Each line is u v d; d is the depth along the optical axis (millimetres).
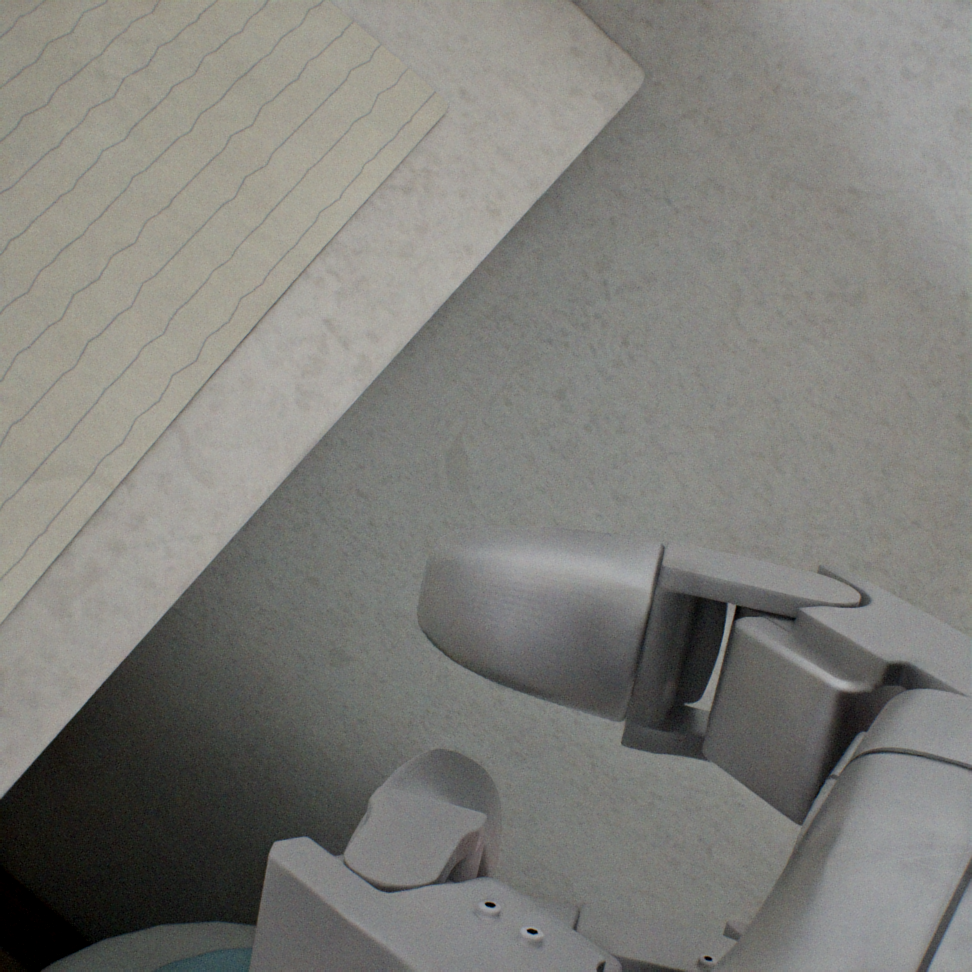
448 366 569
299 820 804
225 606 721
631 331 521
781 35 434
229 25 377
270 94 374
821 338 488
